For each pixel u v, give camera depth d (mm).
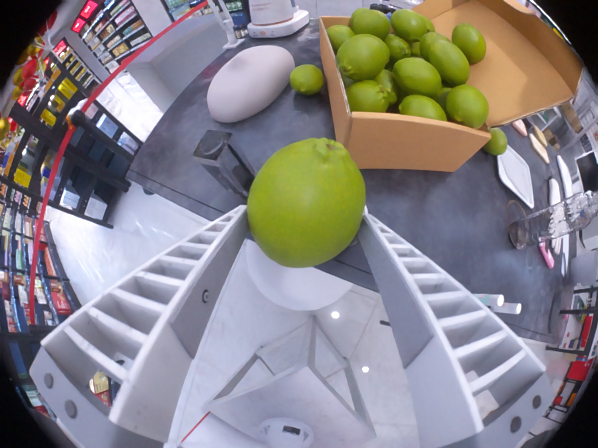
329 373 950
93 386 571
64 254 1325
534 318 184
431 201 267
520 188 247
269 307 1064
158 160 327
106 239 1268
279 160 82
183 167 315
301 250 88
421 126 177
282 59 301
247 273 1115
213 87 287
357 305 1030
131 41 1393
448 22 150
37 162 359
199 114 343
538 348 649
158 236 1215
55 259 1208
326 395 368
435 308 50
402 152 234
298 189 77
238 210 104
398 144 217
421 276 59
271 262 516
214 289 65
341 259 260
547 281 195
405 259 69
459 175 272
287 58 309
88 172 946
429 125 172
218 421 249
